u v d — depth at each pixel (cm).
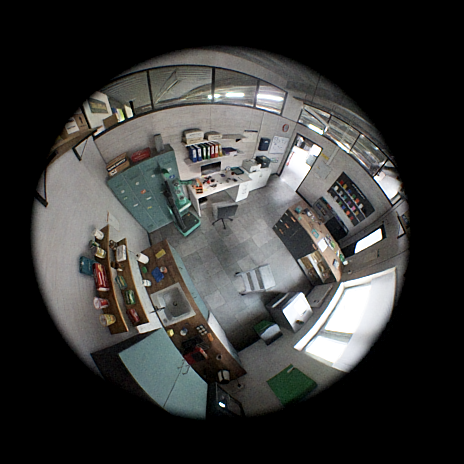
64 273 22.9
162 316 113.2
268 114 166.4
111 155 105.3
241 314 192.6
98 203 86.0
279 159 347.2
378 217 106.1
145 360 27.4
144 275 137.2
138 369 18.4
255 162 274.4
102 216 91.2
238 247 261.7
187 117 127.2
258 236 277.4
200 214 299.8
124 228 144.5
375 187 91.3
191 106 110.0
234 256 251.4
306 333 94.4
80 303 26.3
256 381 54.5
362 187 132.1
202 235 271.6
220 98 569.9
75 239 42.0
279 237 277.6
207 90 261.6
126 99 130.5
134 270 125.4
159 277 137.2
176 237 265.7
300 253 224.1
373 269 65.7
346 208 208.5
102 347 20.1
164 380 22.5
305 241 199.4
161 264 147.5
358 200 158.7
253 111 153.2
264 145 249.8
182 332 103.8
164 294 142.2
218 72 94.6
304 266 235.5
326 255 161.1
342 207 220.8
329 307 107.5
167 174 142.0
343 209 219.4
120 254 91.1
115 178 113.7
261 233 281.8
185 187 274.0
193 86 217.9
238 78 129.0
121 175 117.6
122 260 92.8
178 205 200.0
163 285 134.0
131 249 144.2
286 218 226.9
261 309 197.2
